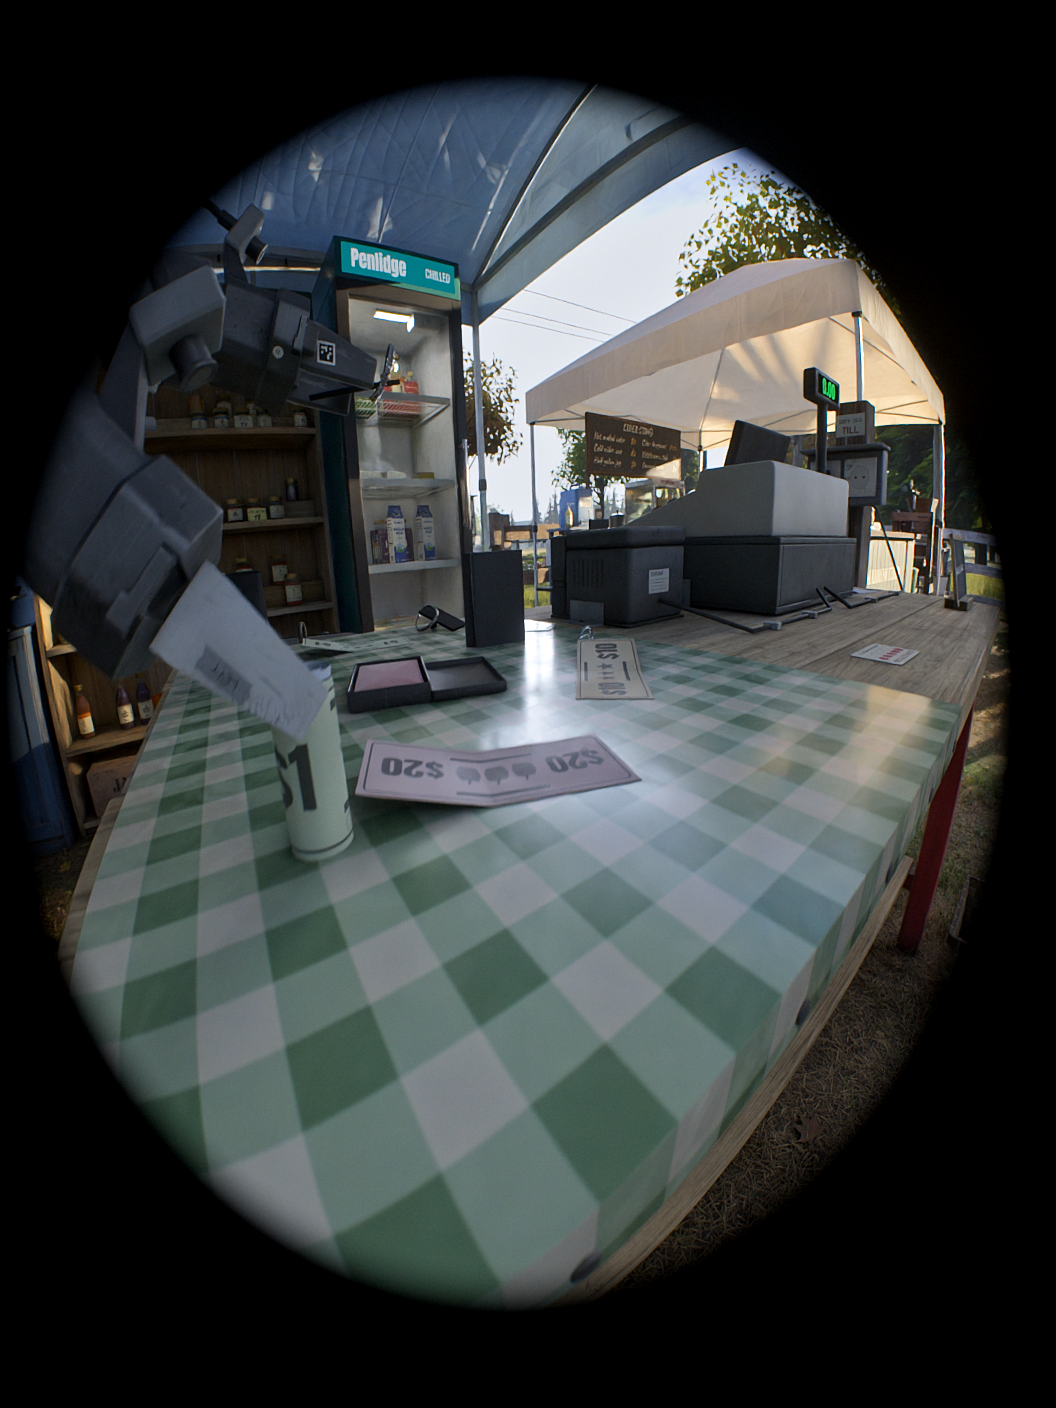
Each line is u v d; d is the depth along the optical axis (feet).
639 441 16.521
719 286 11.615
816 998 0.490
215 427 5.984
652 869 0.585
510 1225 0.257
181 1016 0.397
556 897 0.549
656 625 2.253
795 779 0.766
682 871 0.576
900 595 3.086
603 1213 0.271
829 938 0.465
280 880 0.598
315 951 0.484
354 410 5.918
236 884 0.590
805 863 0.563
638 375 10.244
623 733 1.008
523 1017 0.405
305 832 0.627
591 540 2.321
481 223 7.418
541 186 6.709
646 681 1.367
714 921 0.493
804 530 2.517
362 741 1.050
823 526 2.675
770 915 0.490
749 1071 0.386
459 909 0.539
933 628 1.931
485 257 8.060
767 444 2.603
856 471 3.450
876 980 3.124
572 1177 0.282
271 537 7.287
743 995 0.402
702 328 8.697
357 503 6.152
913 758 0.790
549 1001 0.419
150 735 1.159
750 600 2.424
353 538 6.209
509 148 6.178
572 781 0.812
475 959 0.470
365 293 5.684
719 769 0.824
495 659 1.754
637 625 2.243
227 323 0.922
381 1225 0.255
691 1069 0.345
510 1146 0.304
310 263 6.953
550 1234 0.250
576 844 0.645
